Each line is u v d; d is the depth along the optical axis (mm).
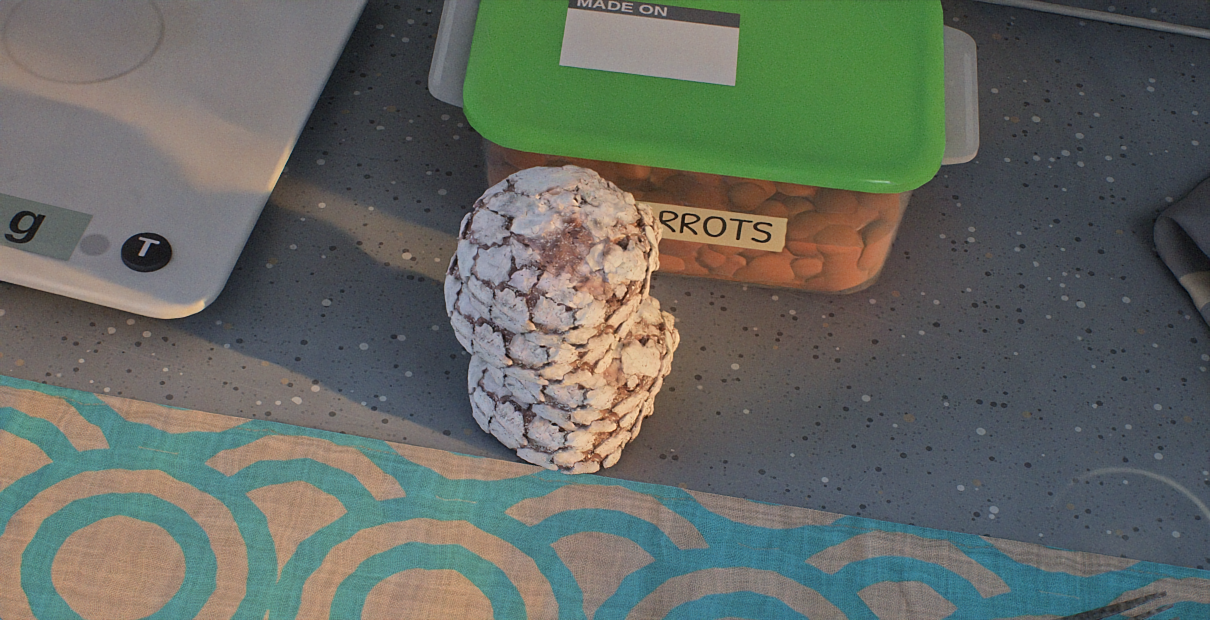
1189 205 923
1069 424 876
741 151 849
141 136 911
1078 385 889
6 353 857
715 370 880
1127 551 838
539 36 882
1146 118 993
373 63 976
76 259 866
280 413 849
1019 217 946
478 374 845
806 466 853
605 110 858
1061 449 867
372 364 868
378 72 973
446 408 857
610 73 872
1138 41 1026
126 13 958
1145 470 864
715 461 851
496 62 871
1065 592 822
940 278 920
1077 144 978
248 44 951
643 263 787
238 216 887
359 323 881
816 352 889
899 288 915
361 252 905
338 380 862
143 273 864
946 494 849
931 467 857
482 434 850
